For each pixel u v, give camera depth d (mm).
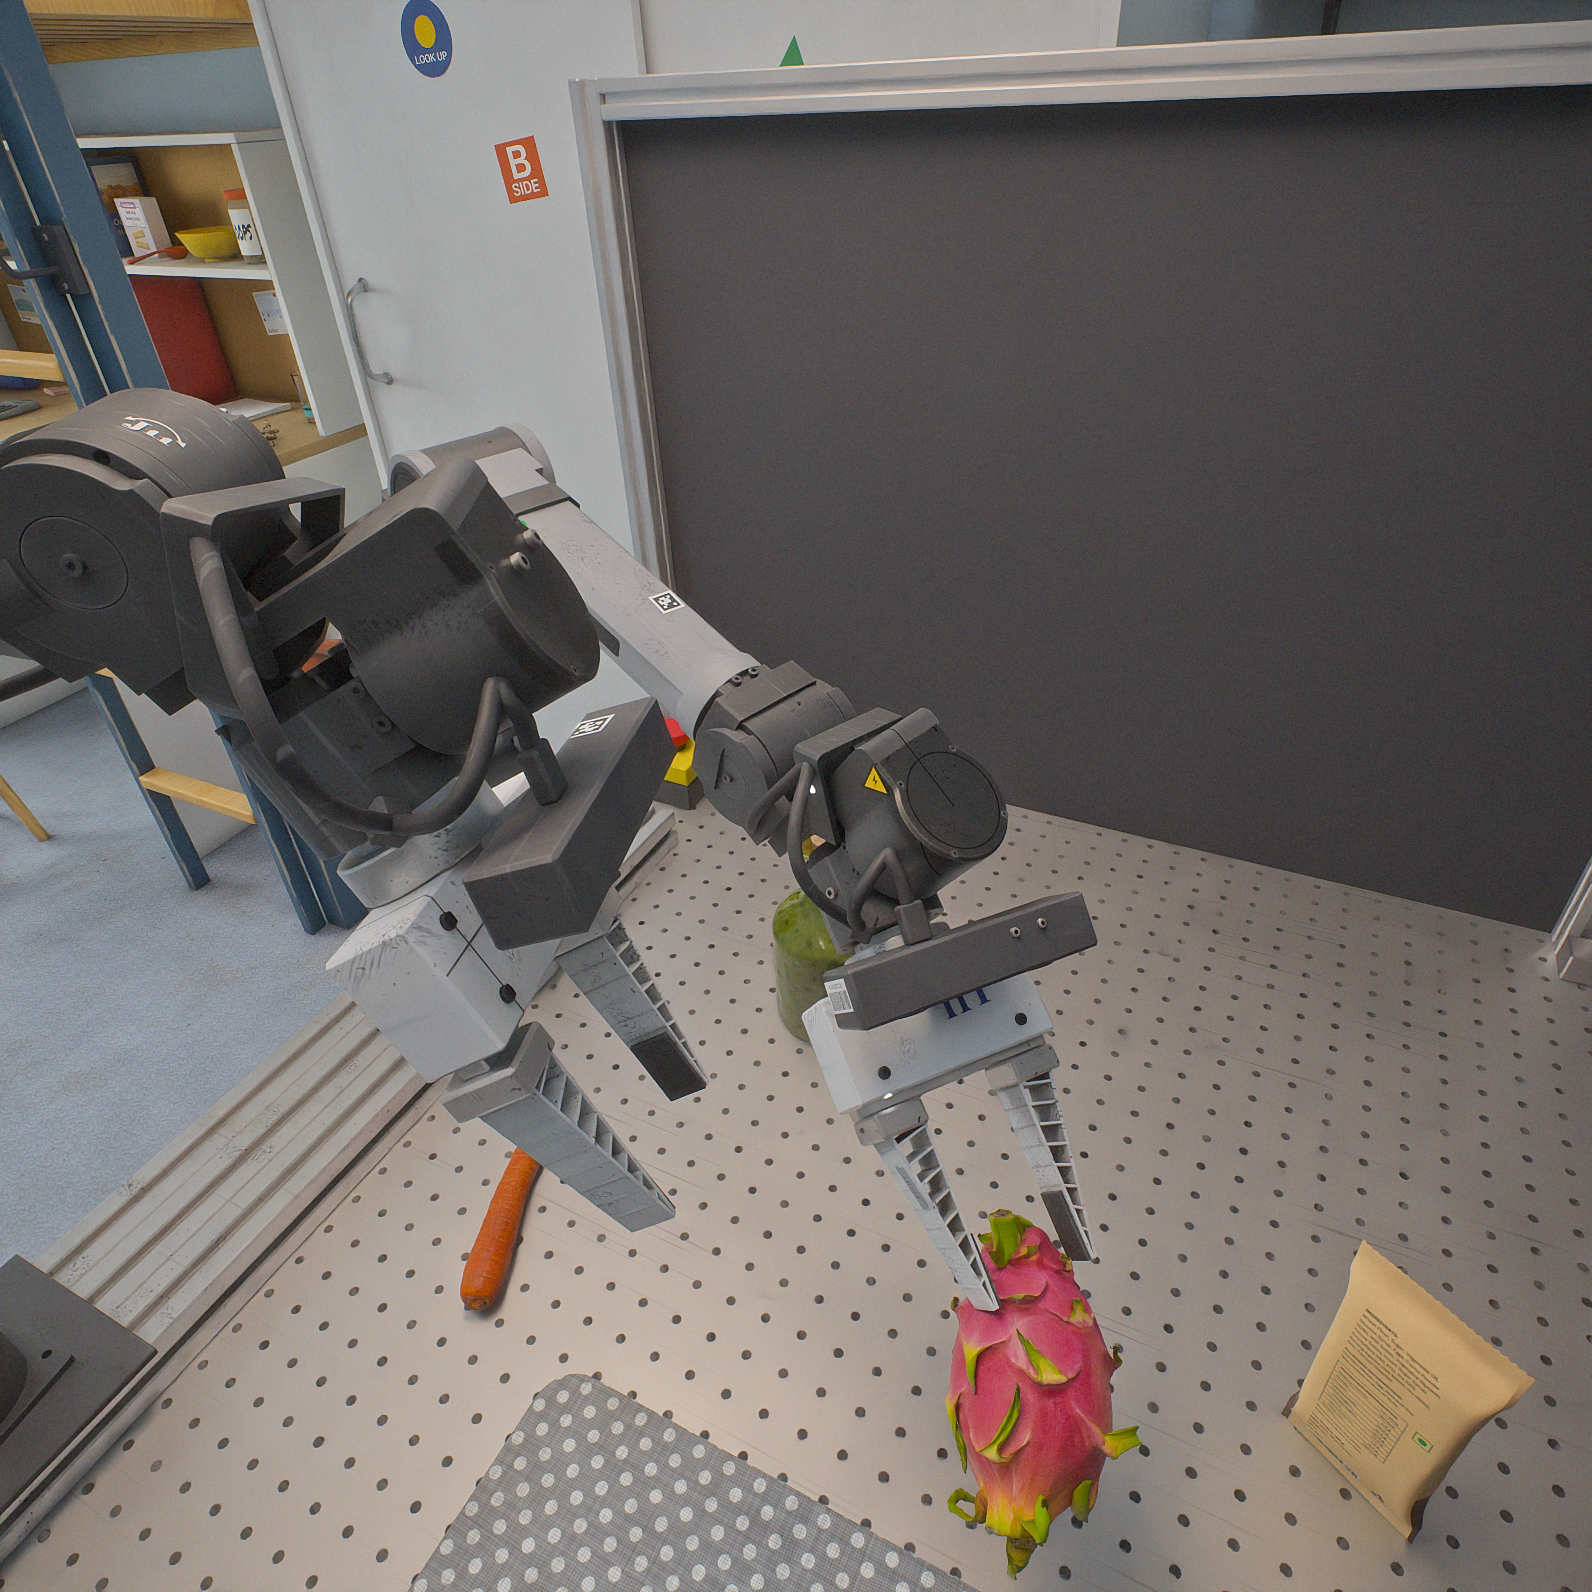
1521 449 712
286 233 2100
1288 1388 593
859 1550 536
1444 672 812
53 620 271
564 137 1322
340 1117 733
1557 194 634
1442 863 896
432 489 282
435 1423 597
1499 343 686
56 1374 580
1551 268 654
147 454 264
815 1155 735
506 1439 590
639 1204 363
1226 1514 543
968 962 439
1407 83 616
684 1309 647
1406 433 737
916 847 443
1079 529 883
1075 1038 813
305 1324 649
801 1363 616
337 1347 636
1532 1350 605
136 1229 664
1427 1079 767
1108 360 801
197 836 2223
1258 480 798
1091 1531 539
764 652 1113
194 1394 616
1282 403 763
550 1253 685
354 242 1557
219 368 2581
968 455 892
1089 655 942
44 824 2378
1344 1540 533
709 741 508
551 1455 579
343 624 289
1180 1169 713
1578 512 716
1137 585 886
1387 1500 515
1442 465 738
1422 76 611
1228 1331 621
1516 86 597
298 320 2167
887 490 945
